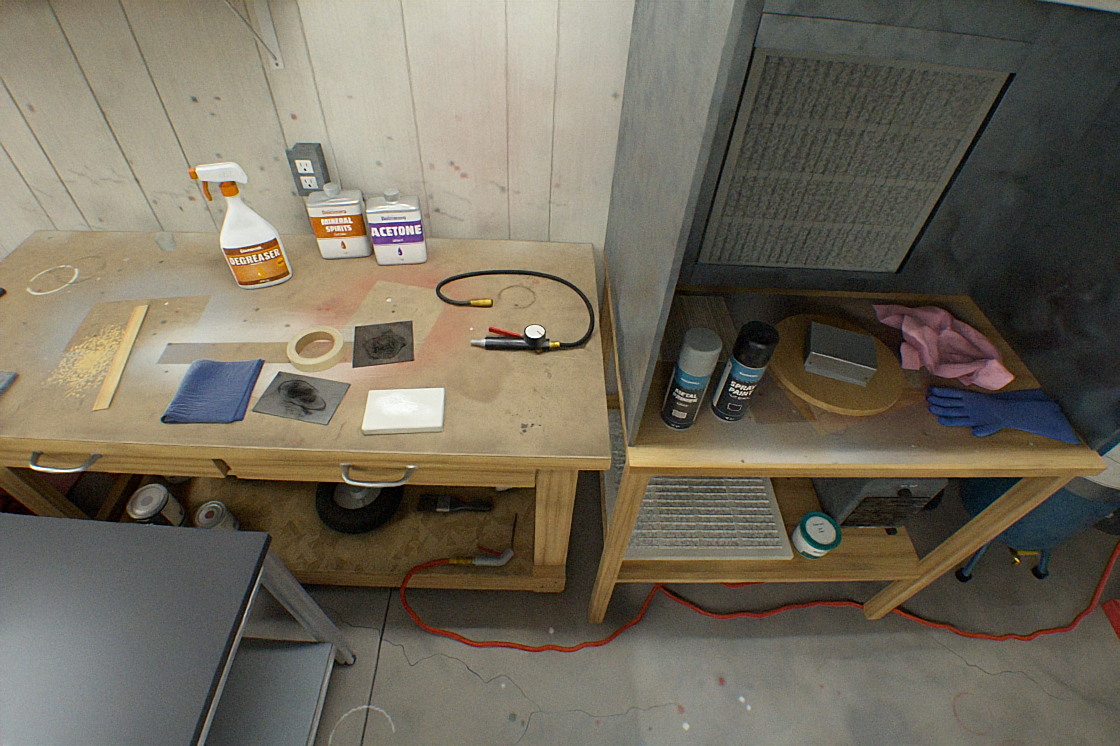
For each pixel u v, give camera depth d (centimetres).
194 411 92.6
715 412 98.6
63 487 153.7
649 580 135.5
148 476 157.9
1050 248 107.3
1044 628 159.5
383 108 112.3
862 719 141.2
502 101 111.7
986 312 124.4
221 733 113.0
